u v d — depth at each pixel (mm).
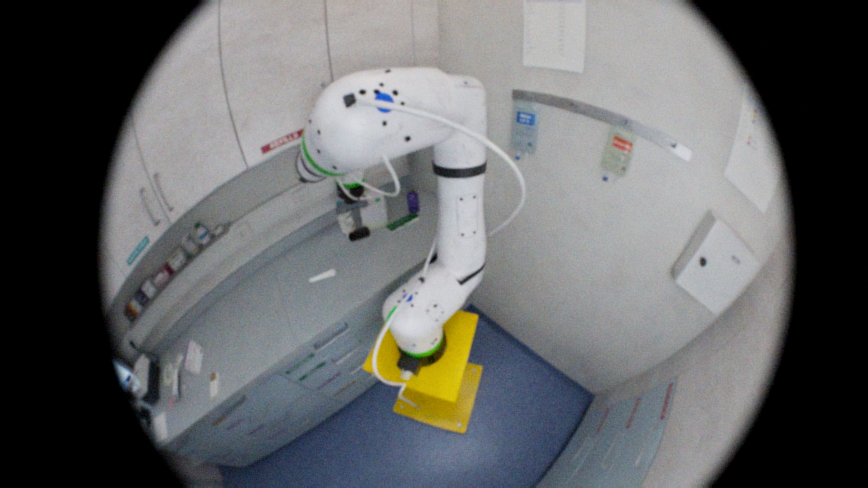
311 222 976
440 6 473
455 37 556
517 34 416
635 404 526
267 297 702
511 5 342
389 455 885
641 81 261
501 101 632
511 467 806
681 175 304
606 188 528
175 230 380
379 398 1172
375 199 973
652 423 339
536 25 353
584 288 777
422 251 887
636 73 257
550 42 370
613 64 291
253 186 662
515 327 1326
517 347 1416
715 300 255
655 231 445
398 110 164
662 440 232
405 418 1081
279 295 714
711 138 171
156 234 198
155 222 179
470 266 485
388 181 1243
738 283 171
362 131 168
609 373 829
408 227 1012
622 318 668
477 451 912
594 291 741
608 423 613
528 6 314
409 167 1295
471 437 984
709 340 283
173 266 372
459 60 623
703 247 272
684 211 336
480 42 516
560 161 609
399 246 914
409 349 483
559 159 607
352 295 726
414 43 558
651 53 182
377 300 810
